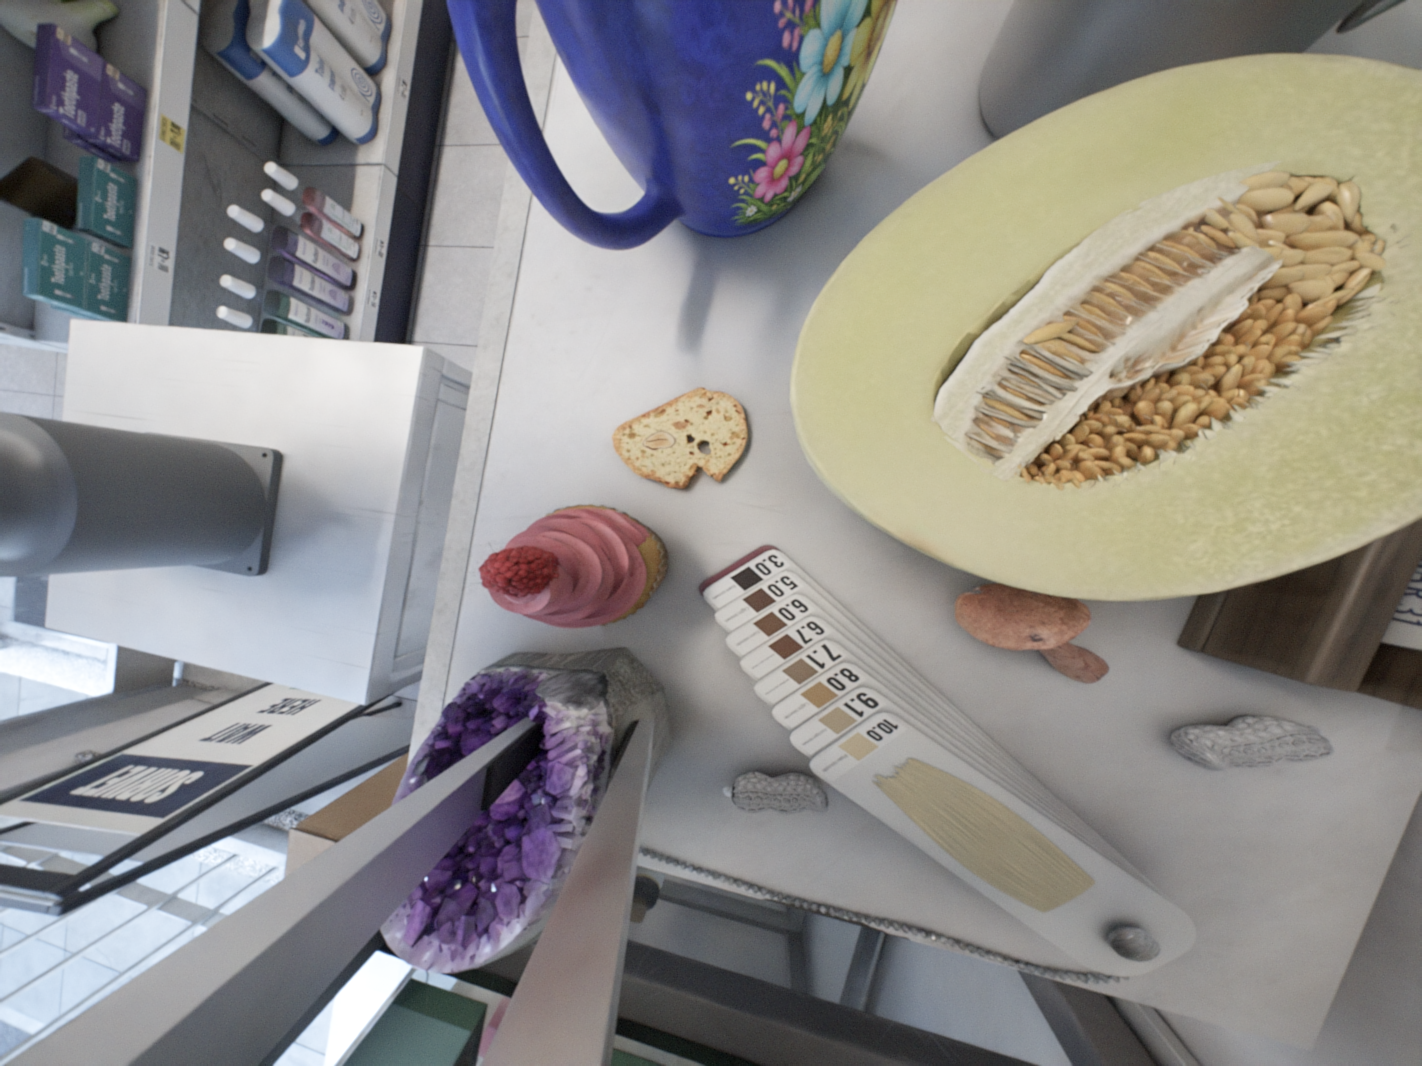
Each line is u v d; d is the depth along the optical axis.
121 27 0.669
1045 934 0.127
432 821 0.077
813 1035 0.169
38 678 1.461
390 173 0.975
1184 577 0.074
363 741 0.915
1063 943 0.126
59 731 1.063
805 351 0.083
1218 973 0.138
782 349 0.150
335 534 0.250
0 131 0.671
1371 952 0.138
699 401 0.151
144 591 0.279
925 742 0.130
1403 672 0.096
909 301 0.079
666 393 0.158
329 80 0.846
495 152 1.067
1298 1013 0.135
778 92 0.090
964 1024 0.292
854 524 0.149
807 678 0.142
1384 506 0.069
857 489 0.083
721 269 0.152
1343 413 0.069
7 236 0.697
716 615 0.154
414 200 1.074
